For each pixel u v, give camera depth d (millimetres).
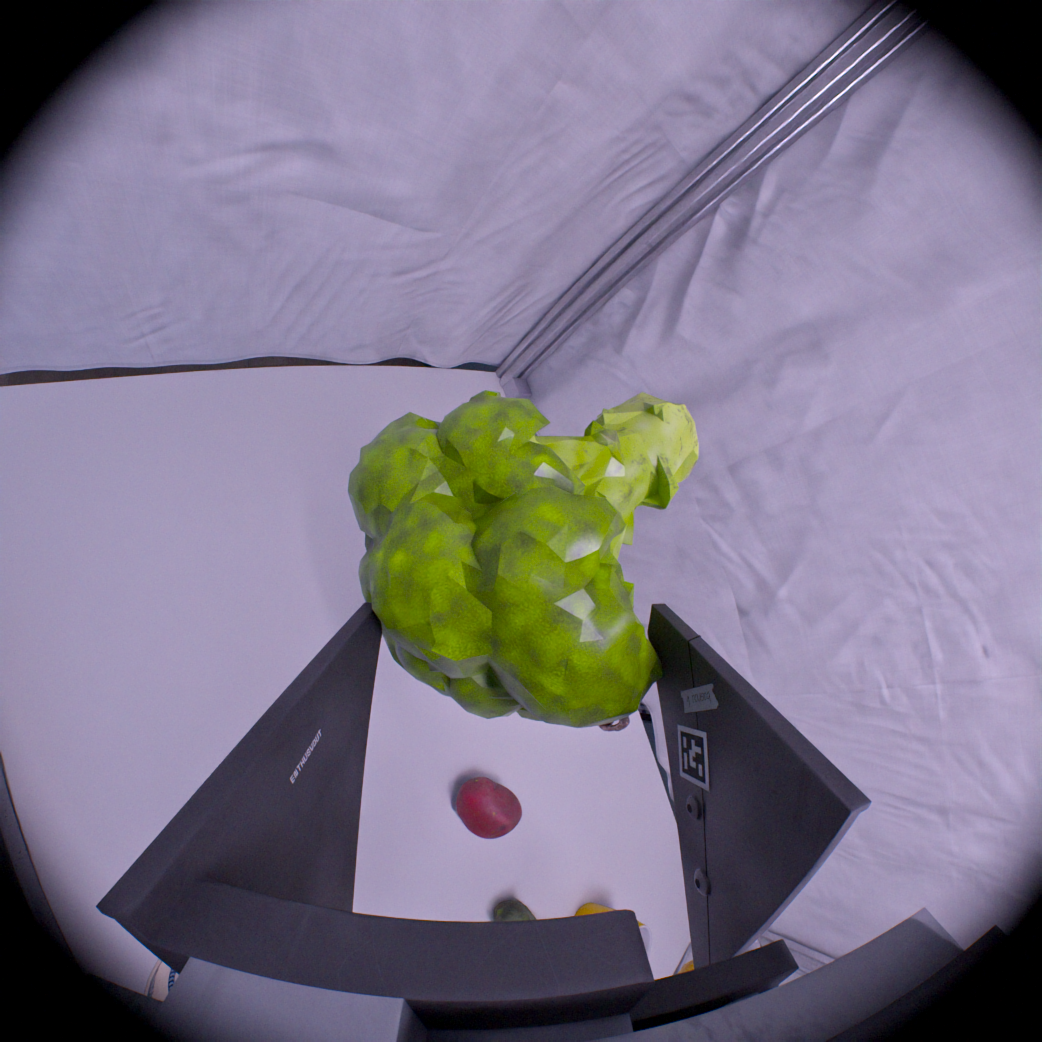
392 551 76
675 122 224
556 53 152
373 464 89
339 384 425
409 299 384
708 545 436
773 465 353
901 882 234
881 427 252
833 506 304
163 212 151
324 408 402
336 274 300
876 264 216
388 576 73
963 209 144
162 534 245
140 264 173
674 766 71
